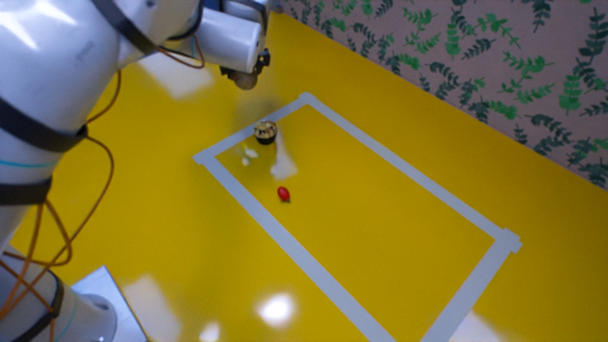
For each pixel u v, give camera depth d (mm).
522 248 799
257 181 907
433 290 728
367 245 793
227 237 797
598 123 847
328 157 970
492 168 959
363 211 854
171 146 982
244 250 777
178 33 530
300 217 838
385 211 856
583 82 826
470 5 926
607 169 886
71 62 262
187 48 638
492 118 1051
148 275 733
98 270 723
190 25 535
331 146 999
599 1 728
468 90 1062
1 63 241
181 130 1026
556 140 944
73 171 913
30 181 298
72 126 298
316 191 891
